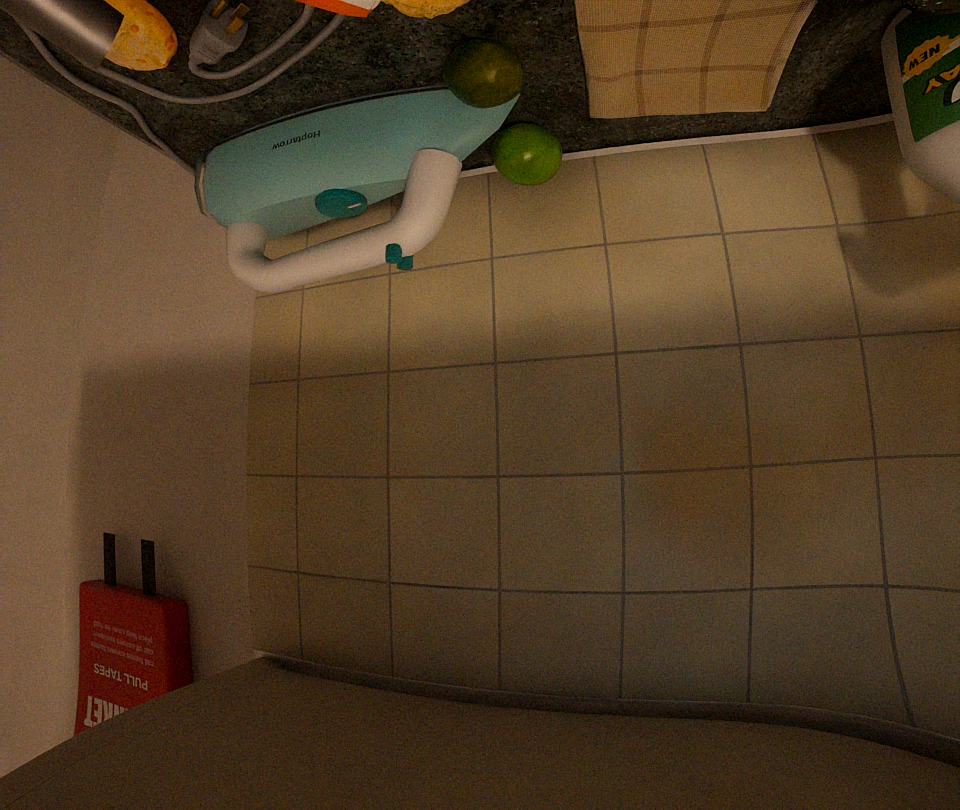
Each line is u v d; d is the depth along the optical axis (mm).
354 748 331
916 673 317
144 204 714
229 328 600
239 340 591
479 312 483
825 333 374
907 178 364
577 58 344
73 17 144
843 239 376
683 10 286
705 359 407
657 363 421
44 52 305
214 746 319
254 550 531
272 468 537
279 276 424
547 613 420
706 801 258
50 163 677
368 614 475
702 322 412
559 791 275
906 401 344
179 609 547
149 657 528
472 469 462
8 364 619
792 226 394
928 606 320
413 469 482
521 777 292
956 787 283
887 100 362
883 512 339
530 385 456
